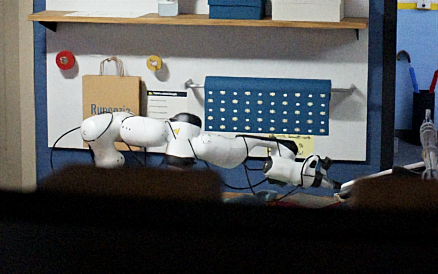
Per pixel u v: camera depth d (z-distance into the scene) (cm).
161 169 19.1
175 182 18.2
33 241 14.7
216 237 15.1
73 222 15.9
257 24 399.0
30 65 435.8
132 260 14.0
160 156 433.3
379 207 16.7
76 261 13.9
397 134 953.5
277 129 411.1
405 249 14.6
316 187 385.8
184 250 14.4
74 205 16.6
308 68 420.2
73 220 15.9
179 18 404.1
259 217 16.1
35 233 15.0
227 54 423.9
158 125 375.5
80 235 15.0
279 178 381.3
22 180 440.8
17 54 449.0
